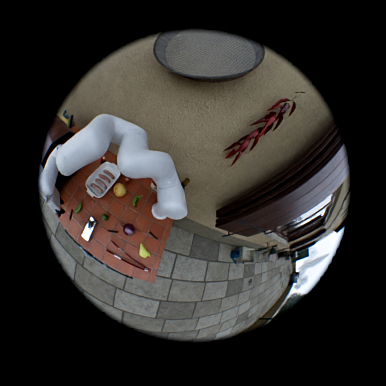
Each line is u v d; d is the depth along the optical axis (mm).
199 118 390
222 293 1087
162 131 465
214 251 1577
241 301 1043
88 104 271
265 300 1175
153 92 308
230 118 360
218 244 1708
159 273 935
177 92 308
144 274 374
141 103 350
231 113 342
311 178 220
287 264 3478
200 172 621
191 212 1021
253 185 602
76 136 78
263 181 558
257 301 1109
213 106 337
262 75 159
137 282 700
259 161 472
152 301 597
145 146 207
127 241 434
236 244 1789
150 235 537
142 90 295
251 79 196
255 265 1904
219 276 1309
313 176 210
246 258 1812
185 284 989
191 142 489
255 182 580
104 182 496
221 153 499
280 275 2370
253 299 1143
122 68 156
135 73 209
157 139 504
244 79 208
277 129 317
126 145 174
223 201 785
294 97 141
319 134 184
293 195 315
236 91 262
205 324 478
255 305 991
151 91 304
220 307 849
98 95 248
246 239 1461
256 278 1648
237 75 164
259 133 342
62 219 178
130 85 261
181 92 307
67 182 282
